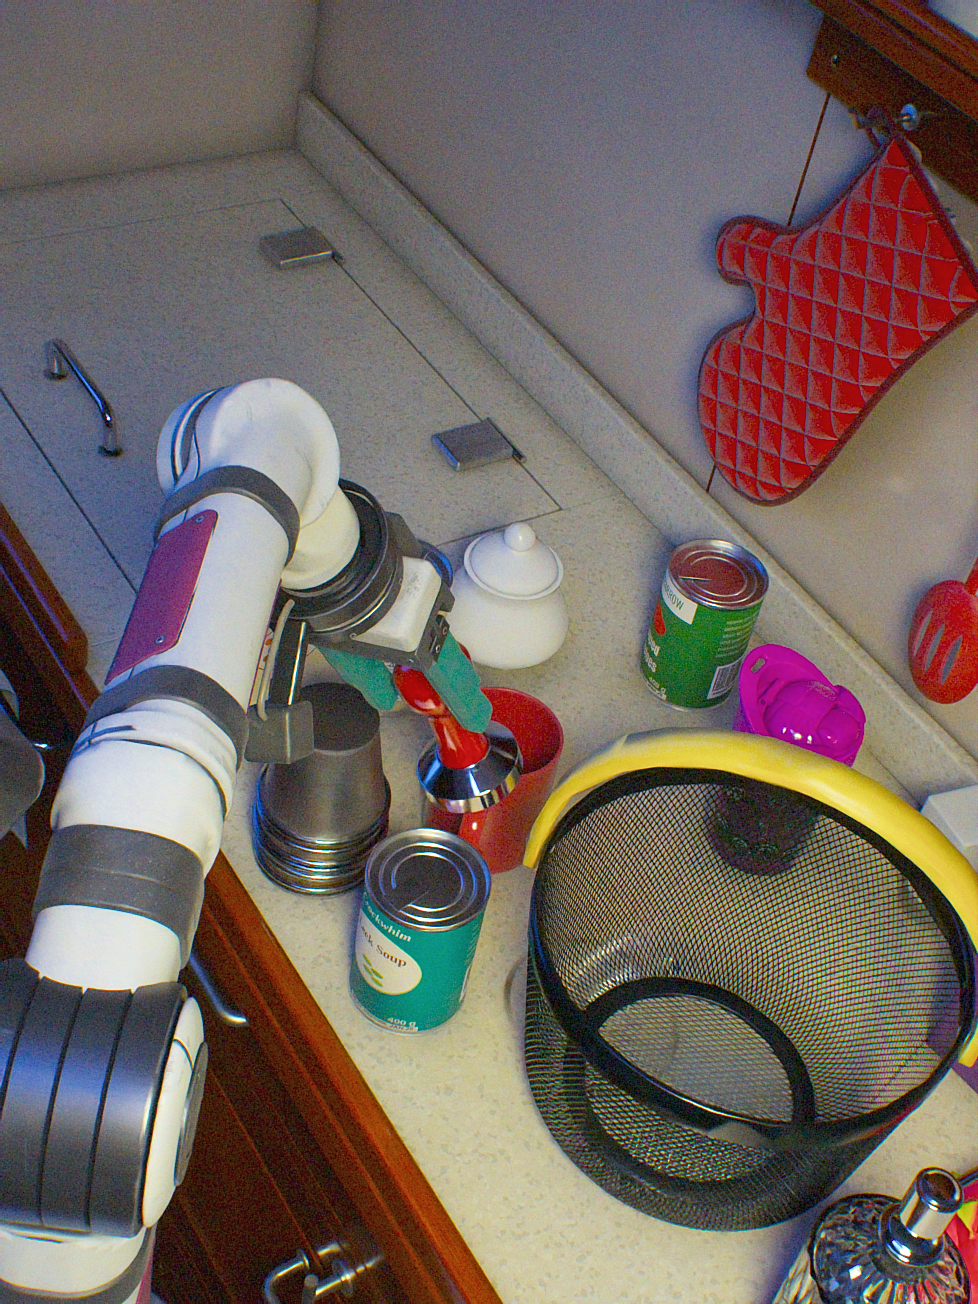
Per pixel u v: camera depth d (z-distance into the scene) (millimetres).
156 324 1562
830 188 1212
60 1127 481
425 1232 956
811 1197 987
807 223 1176
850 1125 898
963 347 1151
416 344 1605
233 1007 1268
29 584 1259
